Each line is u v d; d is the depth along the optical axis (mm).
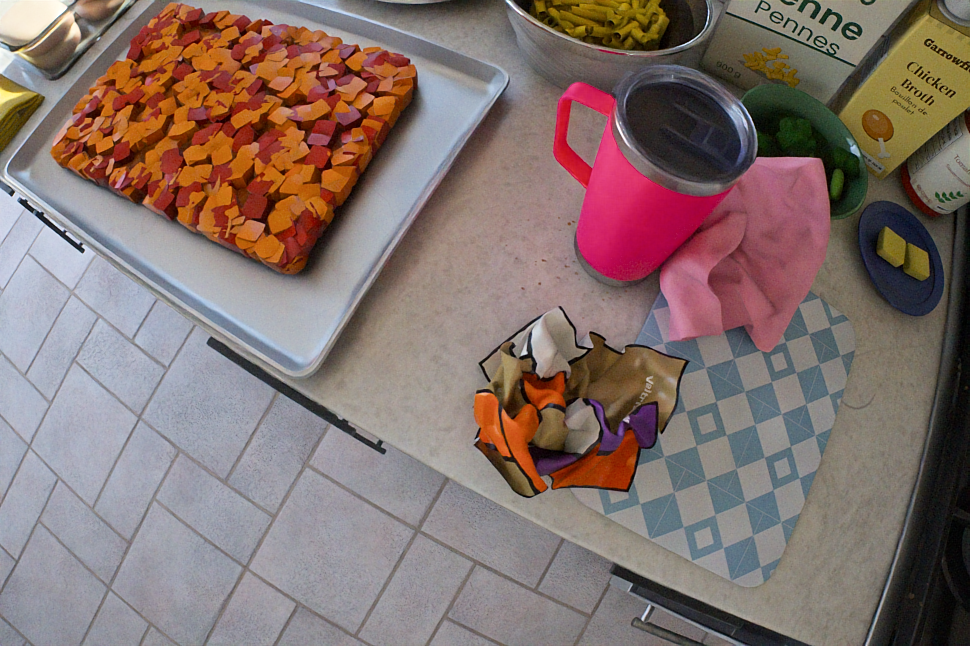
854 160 410
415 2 512
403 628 1161
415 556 1216
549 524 386
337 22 514
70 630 1095
